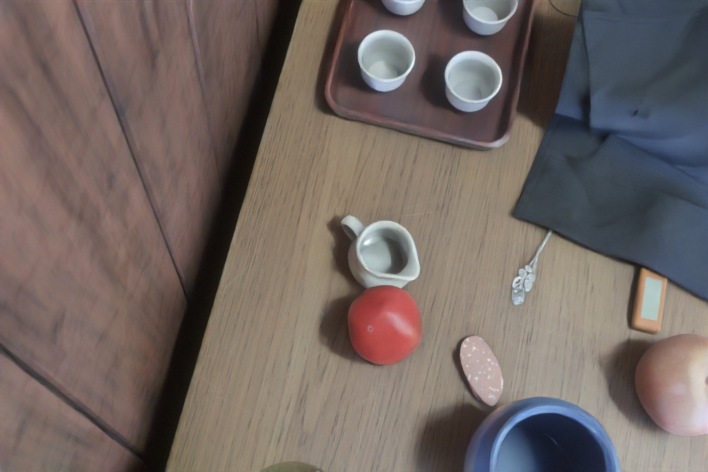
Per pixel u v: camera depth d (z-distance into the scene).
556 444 0.789
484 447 0.700
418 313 0.771
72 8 0.422
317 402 0.795
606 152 0.870
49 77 0.415
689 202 0.851
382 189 0.859
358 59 0.848
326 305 0.822
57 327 0.506
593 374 0.816
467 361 0.802
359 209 0.852
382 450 0.786
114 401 0.682
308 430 0.788
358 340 0.762
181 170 0.718
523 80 0.902
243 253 0.833
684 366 0.742
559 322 0.829
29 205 0.427
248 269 0.829
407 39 0.903
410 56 0.855
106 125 0.511
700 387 0.739
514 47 0.904
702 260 0.838
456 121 0.878
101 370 0.624
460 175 0.868
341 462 0.781
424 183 0.863
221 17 0.728
